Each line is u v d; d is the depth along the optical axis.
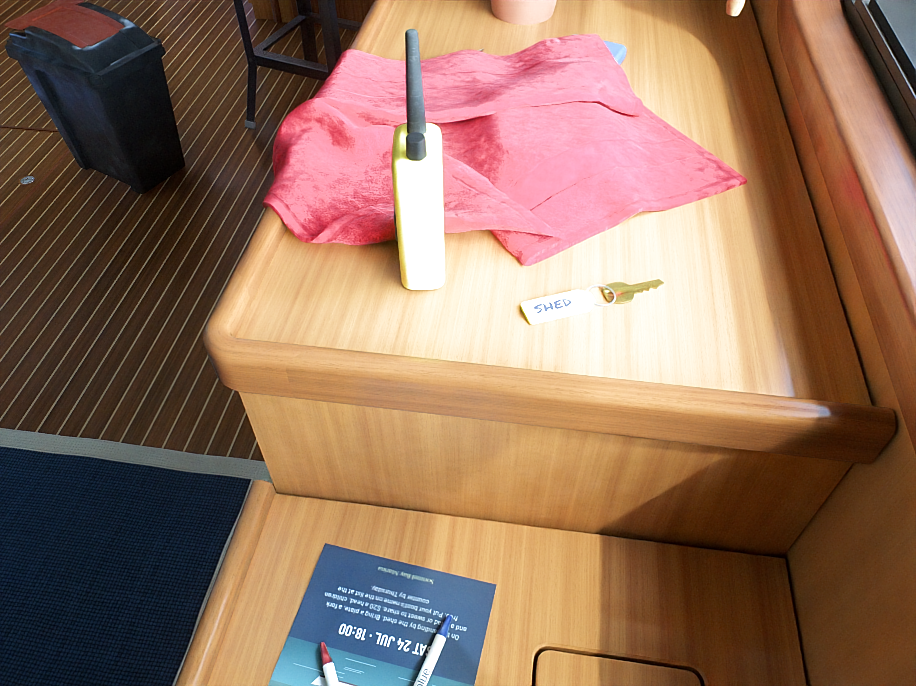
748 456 0.512
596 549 0.608
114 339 1.959
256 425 0.575
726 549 0.615
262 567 0.598
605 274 0.566
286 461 0.611
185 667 0.529
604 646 0.554
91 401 1.817
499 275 0.565
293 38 3.151
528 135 0.644
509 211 0.572
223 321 0.510
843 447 0.466
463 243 0.591
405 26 0.859
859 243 0.494
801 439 0.466
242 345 0.493
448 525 0.623
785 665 0.544
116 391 1.838
